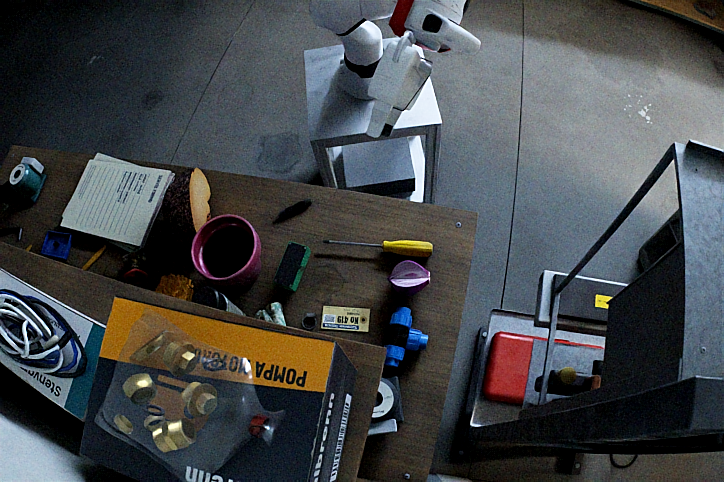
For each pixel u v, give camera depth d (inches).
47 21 120.95
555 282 42.19
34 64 111.84
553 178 80.79
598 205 77.91
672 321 20.93
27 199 47.21
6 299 16.65
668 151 18.35
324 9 44.87
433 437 34.56
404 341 36.64
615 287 41.30
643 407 12.73
